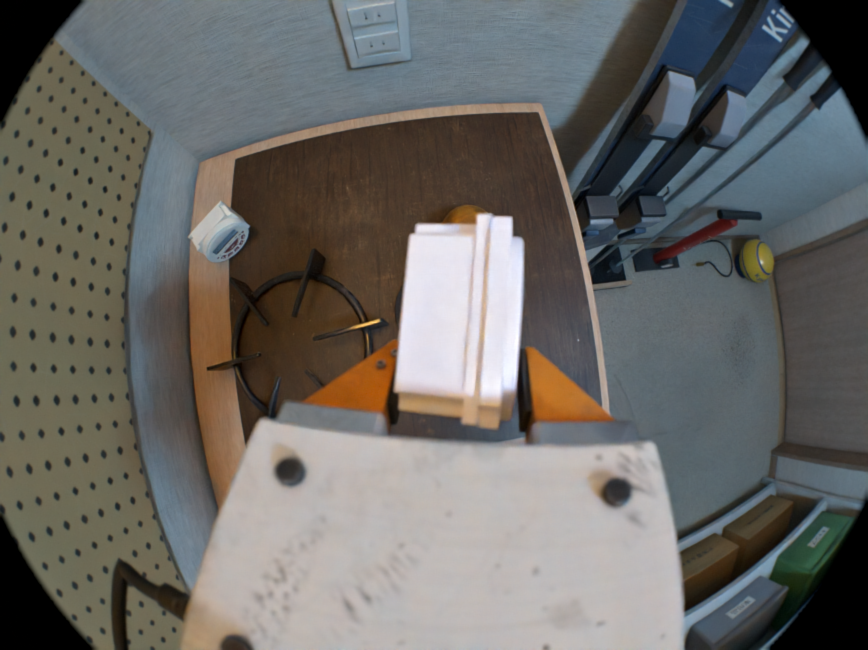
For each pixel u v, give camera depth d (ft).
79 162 0.602
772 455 3.741
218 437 1.259
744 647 1.148
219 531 0.166
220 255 1.241
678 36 0.714
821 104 0.617
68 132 0.510
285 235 1.333
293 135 1.399
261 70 1.004
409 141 1.370
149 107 0.932
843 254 2.272
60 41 0.278
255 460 0.210
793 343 3.709
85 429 0.616
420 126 1.378
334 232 1.330
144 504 0.777
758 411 3.877
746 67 0.720
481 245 0.319
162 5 0.497
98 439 0.661
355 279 1.309
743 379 3.946
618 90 1.310
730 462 3.807
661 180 1.718
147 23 0.532
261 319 1.164
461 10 0.884
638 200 1.876
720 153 1.439
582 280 1.298
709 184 2.330
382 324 1.217
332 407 0.311
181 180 1.302
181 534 0.953
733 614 1.580
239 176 1.369
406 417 1.253
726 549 2.776
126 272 0.950
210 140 1.316
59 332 0.570
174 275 1.265
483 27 0.972
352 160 1.364
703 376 3.972
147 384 1.014
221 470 1.244
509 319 0.300
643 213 1.861
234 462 1.248
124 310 0.887
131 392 0.915
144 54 0.658
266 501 0.188
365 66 1.105
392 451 0.221
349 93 1.271
